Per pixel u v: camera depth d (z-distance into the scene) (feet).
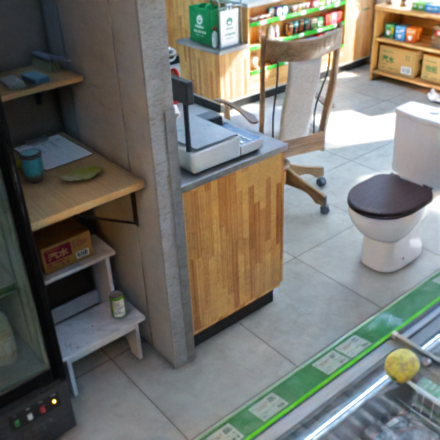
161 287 8.174
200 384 8.485
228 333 9.376
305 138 11.868
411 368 4.642
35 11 7.989
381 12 18.581
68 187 7.307
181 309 8.355
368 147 15.100
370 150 14.942
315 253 11.164
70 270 8.195
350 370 4.894
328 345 9.049
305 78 10.858
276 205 9.076
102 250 8.580
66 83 7.590
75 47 7.642
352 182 13.522
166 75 6.723
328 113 11.756
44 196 7.133
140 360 8.949
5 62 7.987
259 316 9.693
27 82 7.550
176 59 22.111
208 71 17.224
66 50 7.881
